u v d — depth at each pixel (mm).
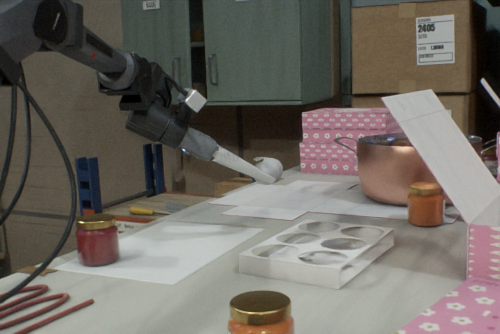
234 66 2316
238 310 547
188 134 930
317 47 2322
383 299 736
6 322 695
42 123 3250
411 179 1153
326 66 2411
